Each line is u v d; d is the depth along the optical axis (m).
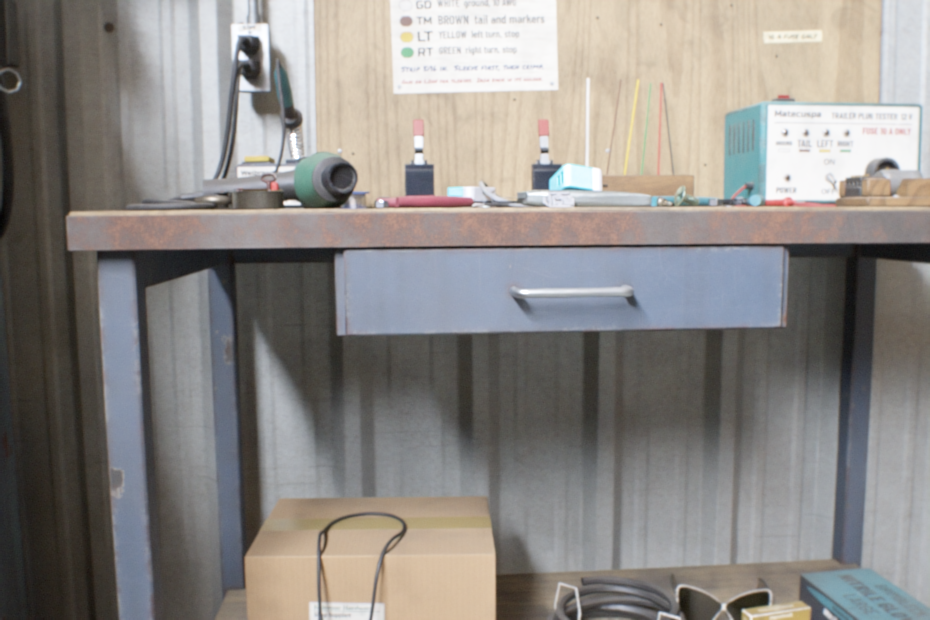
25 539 1.558
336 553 1.153
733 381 1.595
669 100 1.507
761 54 1.510
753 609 1.260
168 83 1.486
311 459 1.579
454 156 1.490
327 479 1.588
